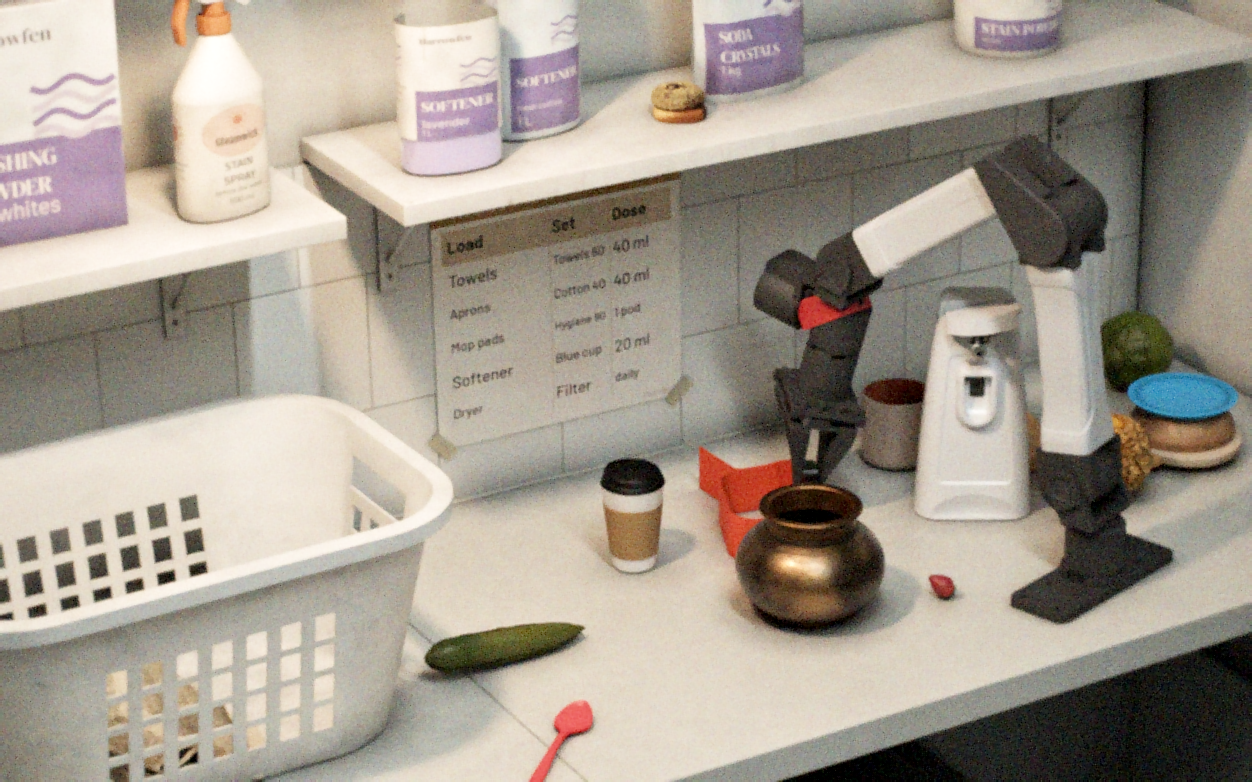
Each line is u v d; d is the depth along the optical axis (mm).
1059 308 3119
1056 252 3076
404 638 2945
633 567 3266
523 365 3419
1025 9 3378
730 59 3246
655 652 3113
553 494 3453
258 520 3109
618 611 3195
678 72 3372
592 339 3451
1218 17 3579
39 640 2656
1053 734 3887
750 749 2932
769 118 3223
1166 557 3261
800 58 3304
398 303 3318
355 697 2903
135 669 2748
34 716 2723
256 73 2956
